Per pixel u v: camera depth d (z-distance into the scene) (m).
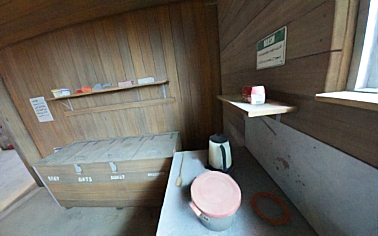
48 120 1.704
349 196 0.267
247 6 0.652
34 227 1.221
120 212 1.373
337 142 0.295
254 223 0.430
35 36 1.343
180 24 1.297
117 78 1.497
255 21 0.603
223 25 1.117
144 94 1.555
